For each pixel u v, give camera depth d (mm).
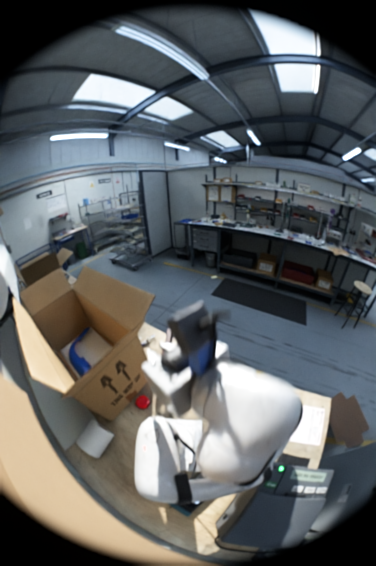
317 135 4263
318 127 3485
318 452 247
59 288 620
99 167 3846
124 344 375
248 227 2492
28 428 74
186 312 163
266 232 2278
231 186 2694
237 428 102
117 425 404
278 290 2541
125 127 3900
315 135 4374
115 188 4665
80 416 401
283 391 110
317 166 4053
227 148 8082
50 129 1978
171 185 3371
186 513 148
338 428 666
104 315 545
